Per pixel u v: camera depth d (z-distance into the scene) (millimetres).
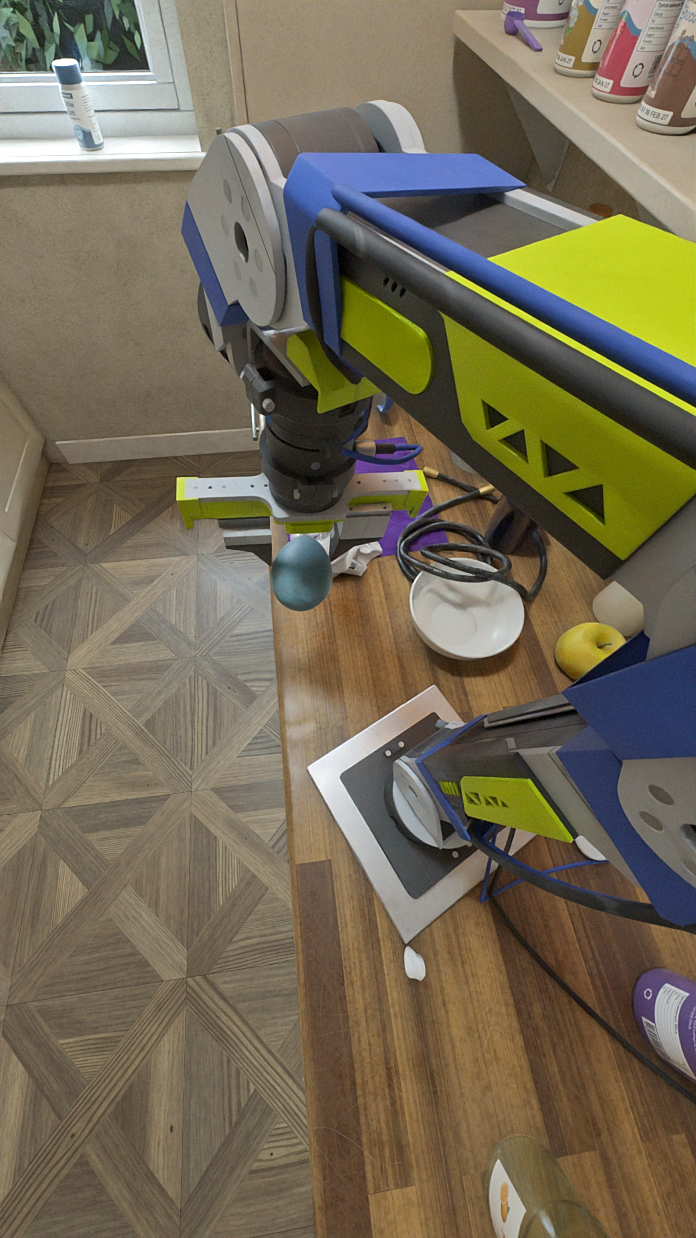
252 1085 1002
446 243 78
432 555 557
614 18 434
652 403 59
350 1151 351
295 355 194
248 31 639
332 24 643
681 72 355
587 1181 345
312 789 481
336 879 441
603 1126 359
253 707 1427
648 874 129
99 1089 995
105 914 1154
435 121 747
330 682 541
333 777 476
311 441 230
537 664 556
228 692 1450
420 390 112
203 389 1716
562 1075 374
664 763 101
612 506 81
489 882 441
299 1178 934
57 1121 970
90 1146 953
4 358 1519
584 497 87
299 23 638
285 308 160
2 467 1535
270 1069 1015
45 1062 1016
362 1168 346
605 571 91
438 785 280
